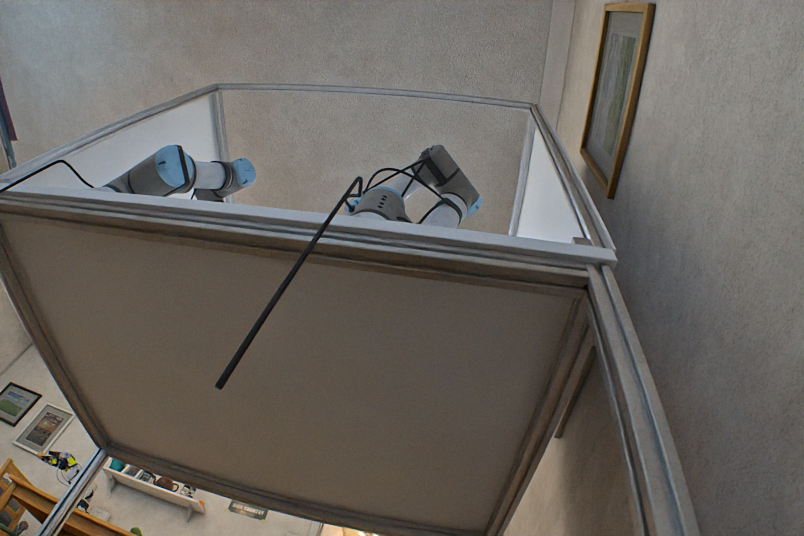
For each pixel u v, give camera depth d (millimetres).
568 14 1777
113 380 1000
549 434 756
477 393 780
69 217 680
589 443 1051
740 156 548
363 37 2030
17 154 2755
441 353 741
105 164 1153
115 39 2187
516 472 835
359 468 983
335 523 1106
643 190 927
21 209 695
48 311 909
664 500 296
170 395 973
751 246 511
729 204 574
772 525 365
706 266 629
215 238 656
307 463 1014
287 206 2610
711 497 498
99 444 1166
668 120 807
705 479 524
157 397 992
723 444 503
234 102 2309
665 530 274
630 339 466
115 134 1139
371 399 836
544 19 1847
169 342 862
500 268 590
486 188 2347
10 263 825
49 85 2404
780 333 430
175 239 660
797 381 386
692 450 578
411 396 812
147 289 790
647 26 889
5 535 1820
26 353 3848
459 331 709
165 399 989
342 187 2485
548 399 708
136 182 833
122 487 2810
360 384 817
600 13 1324
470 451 878
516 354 716
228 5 2022
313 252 638
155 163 807
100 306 850
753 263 503
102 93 2387
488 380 758
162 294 789
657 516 285
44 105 2491
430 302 688
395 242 626
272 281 720
